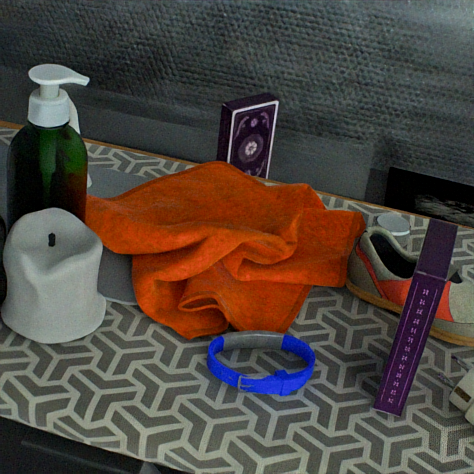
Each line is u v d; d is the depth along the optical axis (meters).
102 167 0.837
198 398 0.595
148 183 0.818
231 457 0.558
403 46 1.251
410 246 0.795
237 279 0.710
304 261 0.732
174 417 0.576
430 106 1.281
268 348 0.650
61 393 0.580
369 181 1.176
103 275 0.694
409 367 0.579
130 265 0.710
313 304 0.702
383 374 0.589
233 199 0.777
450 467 0.567
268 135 1.080
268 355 0.643
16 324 0.615
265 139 1.081
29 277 0.583
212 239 0.678
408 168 1.331
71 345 0.622
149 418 0.572
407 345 0.570
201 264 0.675
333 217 0.792
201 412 0.584
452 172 1.318
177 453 0.564
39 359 0.605
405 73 1.268
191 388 0.602
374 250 0.697
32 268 0.583
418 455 0.574
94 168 0.834
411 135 1.307
